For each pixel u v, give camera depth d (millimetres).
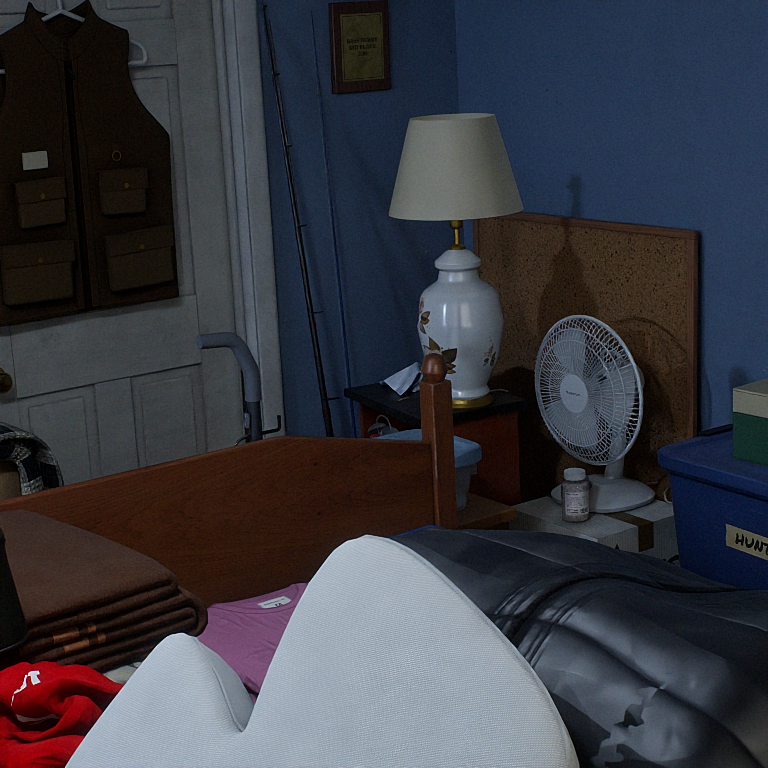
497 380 4374
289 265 4131
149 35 3887
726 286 3704
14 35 3625
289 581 3007
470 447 3474
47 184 3710
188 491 2843
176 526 2840
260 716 1334
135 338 3994
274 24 3992
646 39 3771
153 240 3884
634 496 3800
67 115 3740
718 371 3772
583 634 1248
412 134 3661
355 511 3074
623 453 3728
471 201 3603
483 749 1155
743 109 3571
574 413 3782
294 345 4179
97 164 3802
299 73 4057
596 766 1172
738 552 3208
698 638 1211
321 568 1388
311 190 4135
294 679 1327
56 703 1648
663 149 3789
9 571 1897
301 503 2995
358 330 4295
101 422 3975
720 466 3195
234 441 4217
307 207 4136
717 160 3659
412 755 1195
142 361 4016
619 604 1271
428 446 3157
